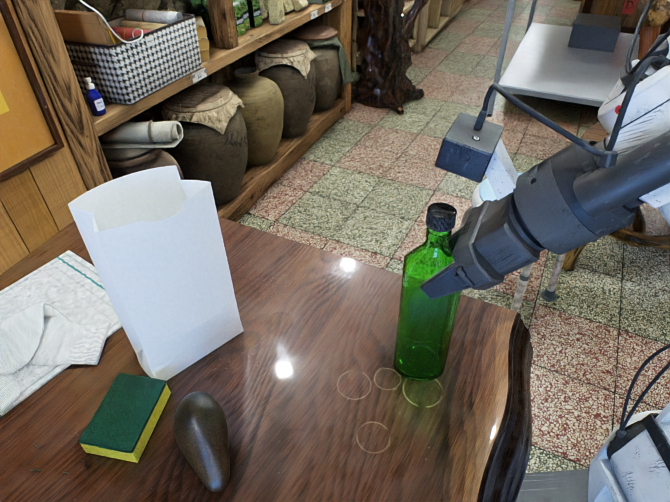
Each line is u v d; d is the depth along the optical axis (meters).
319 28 2.722
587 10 4.196
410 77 3.715
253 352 0.680
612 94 0.557
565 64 3.237
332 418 0.595
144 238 0.502
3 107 1.099
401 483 0.530
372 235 2.123
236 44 1.921
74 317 0.734
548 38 3.743
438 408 0.603
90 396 0.626
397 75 3.113
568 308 1.750
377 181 2.486
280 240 0.884
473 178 0.424
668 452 0.587
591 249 2.016
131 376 0.611
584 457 1.303
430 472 0.539
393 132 2.943
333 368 0.656
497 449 0.567
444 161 0.427
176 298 0.572
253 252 0.858
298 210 2.290
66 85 1.242
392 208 2.287
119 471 0.545
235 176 2.047
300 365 0.661
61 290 0.783
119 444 0.539
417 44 4.208
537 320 1.707
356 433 0.579
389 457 0.554
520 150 2.730
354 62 3.816
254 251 0.860
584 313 1.728
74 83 1.263
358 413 0.600
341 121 3.085
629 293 1.803
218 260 0.599
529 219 0.417
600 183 0.349
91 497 0.522
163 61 1.541
